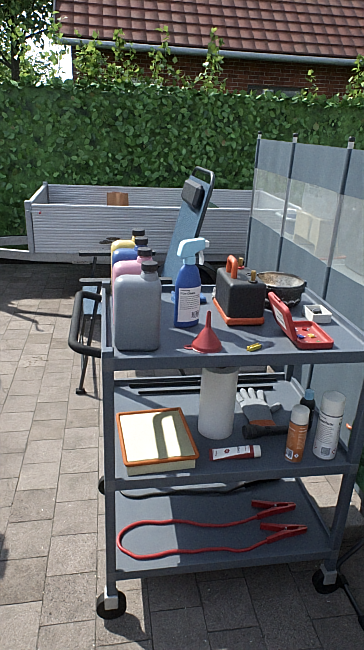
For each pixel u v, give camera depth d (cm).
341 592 155.6
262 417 154.5
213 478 128.3
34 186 462.7
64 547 166.5
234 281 132.7
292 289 146.3
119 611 142.7
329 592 154.5
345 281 189.6
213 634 140.9
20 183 460.0
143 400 163.8
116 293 111.7
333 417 132.7
